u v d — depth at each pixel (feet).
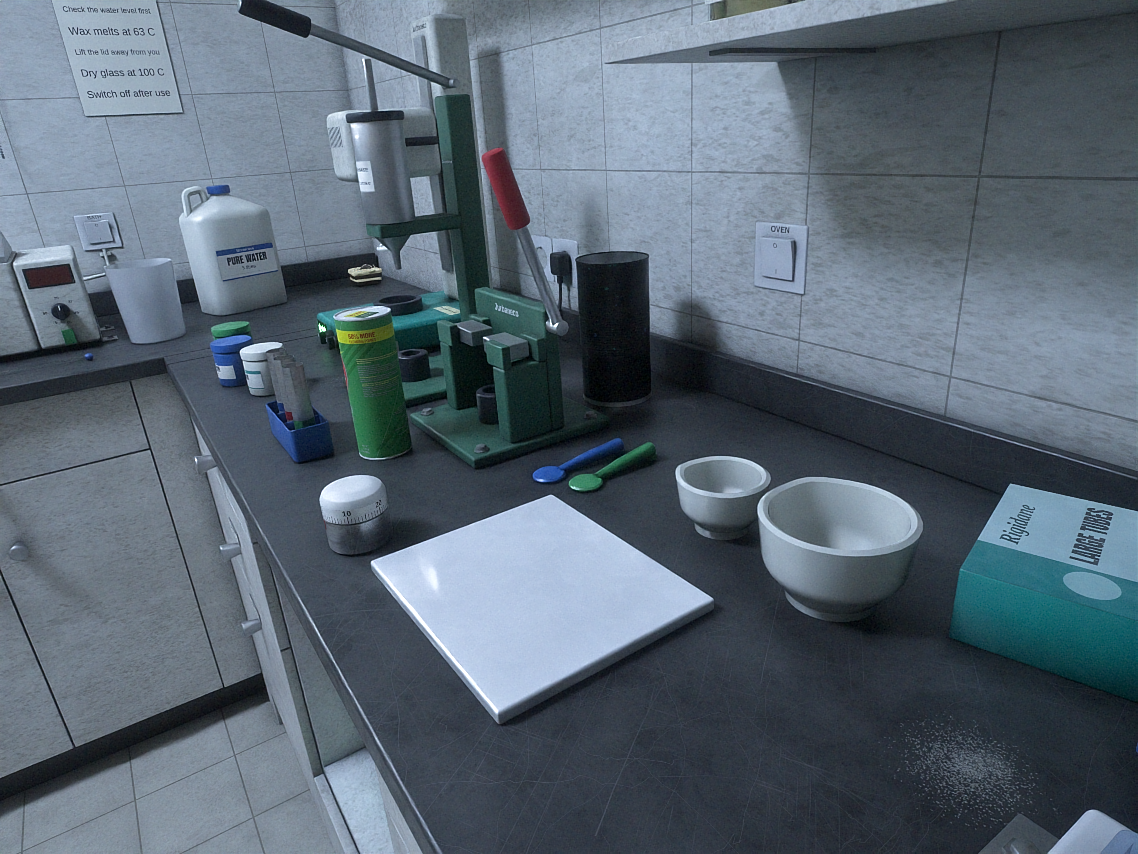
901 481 2.525
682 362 3.572
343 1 6.171
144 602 5.108
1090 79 1.963
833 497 2.032
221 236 5.547
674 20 3.142
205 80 5.991
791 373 3.047
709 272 3.361
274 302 5.967
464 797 1.427
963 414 2.510
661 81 3.301
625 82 3.503
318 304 5.918
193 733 5.640
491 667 1.712
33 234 5.657
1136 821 1.296
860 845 1.285
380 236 3.407
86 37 5.490
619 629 1.813
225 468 2.983
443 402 3.556
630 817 1.364
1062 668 1.620
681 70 3.183
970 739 1.484
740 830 1.326
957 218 2.354
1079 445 2.225
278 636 3.815
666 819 1.356
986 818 1.319
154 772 5.306
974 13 1.653
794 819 1.340
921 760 1.444
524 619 1.873
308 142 6.554
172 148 5.999
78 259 5.861
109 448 4.713
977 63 2.186
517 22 4.123
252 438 3.266
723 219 3.204
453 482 2.728
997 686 1.614
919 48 2.315
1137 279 1.991
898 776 1.412
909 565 1.769
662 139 3.393
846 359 2.854
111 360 4.671
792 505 2.032
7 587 4.654
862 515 2.002
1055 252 2.142
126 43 5.631
